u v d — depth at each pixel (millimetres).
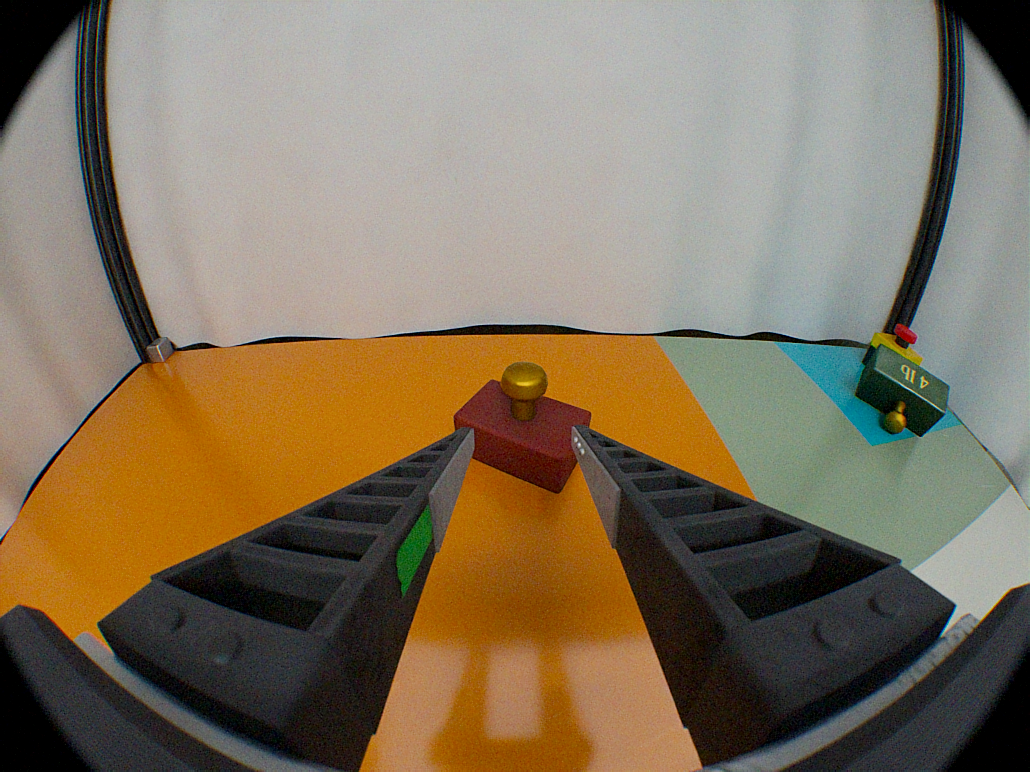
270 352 365
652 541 52
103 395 279
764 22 188
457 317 401
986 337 215
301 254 331
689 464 243
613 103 262
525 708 120
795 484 220
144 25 114
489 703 122
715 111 264
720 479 230
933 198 248
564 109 275
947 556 132
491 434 220
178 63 164
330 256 331
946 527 153
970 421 247
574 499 220
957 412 275
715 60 228
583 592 169
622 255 352
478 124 283
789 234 348
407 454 248
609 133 281
